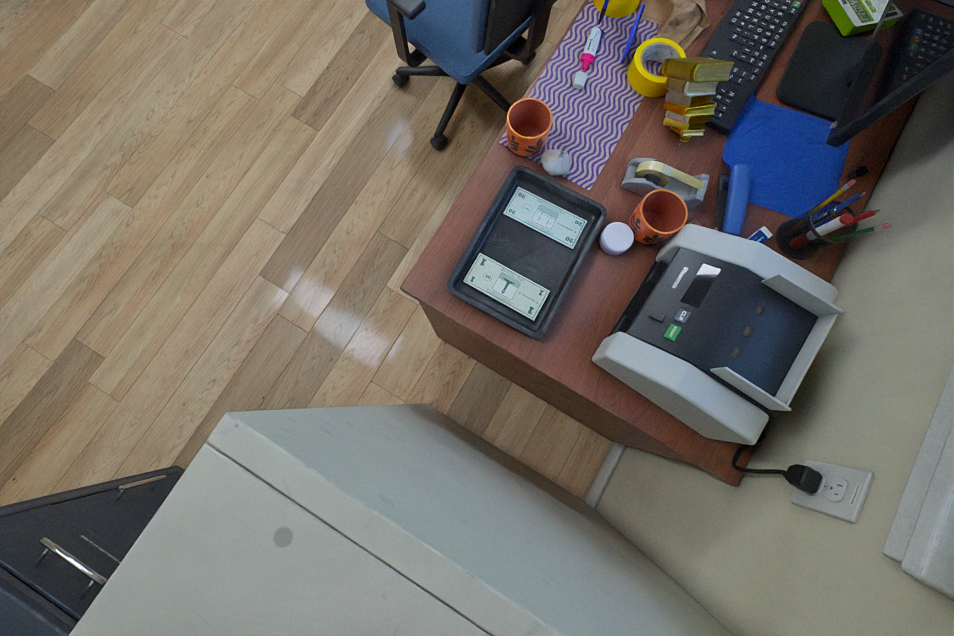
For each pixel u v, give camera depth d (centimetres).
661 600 57.7
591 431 156.4
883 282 77.9
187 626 27.2
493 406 158.4
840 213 94.0
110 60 188.2
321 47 189.2
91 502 114.5
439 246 93.0
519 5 115.4
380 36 190.2
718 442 84.7
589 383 87.1
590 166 96.4
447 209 173.8
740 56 99.6
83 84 185.8
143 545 28.1
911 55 72.9
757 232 91.7
